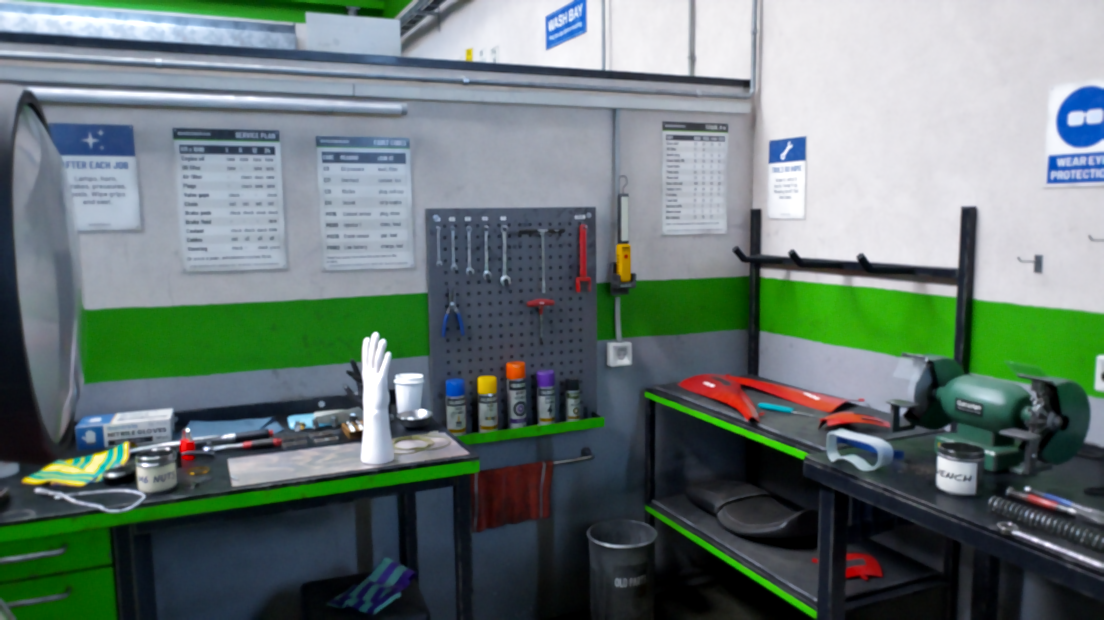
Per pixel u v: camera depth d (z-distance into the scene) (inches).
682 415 125.56
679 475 126.55
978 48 89.39
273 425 95.33
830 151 110.72
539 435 110.92
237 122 95.47
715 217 123.87
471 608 86.37
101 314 91.90
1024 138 85.17
